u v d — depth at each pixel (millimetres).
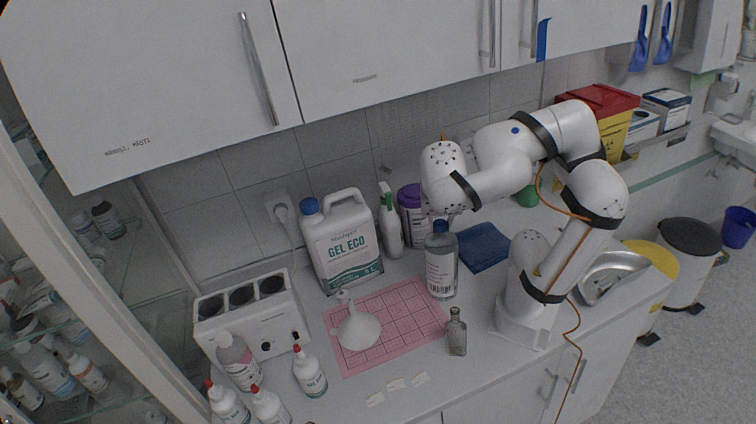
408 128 1074
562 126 563
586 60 1180
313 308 1036
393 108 1024
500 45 690
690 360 1580
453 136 1138
